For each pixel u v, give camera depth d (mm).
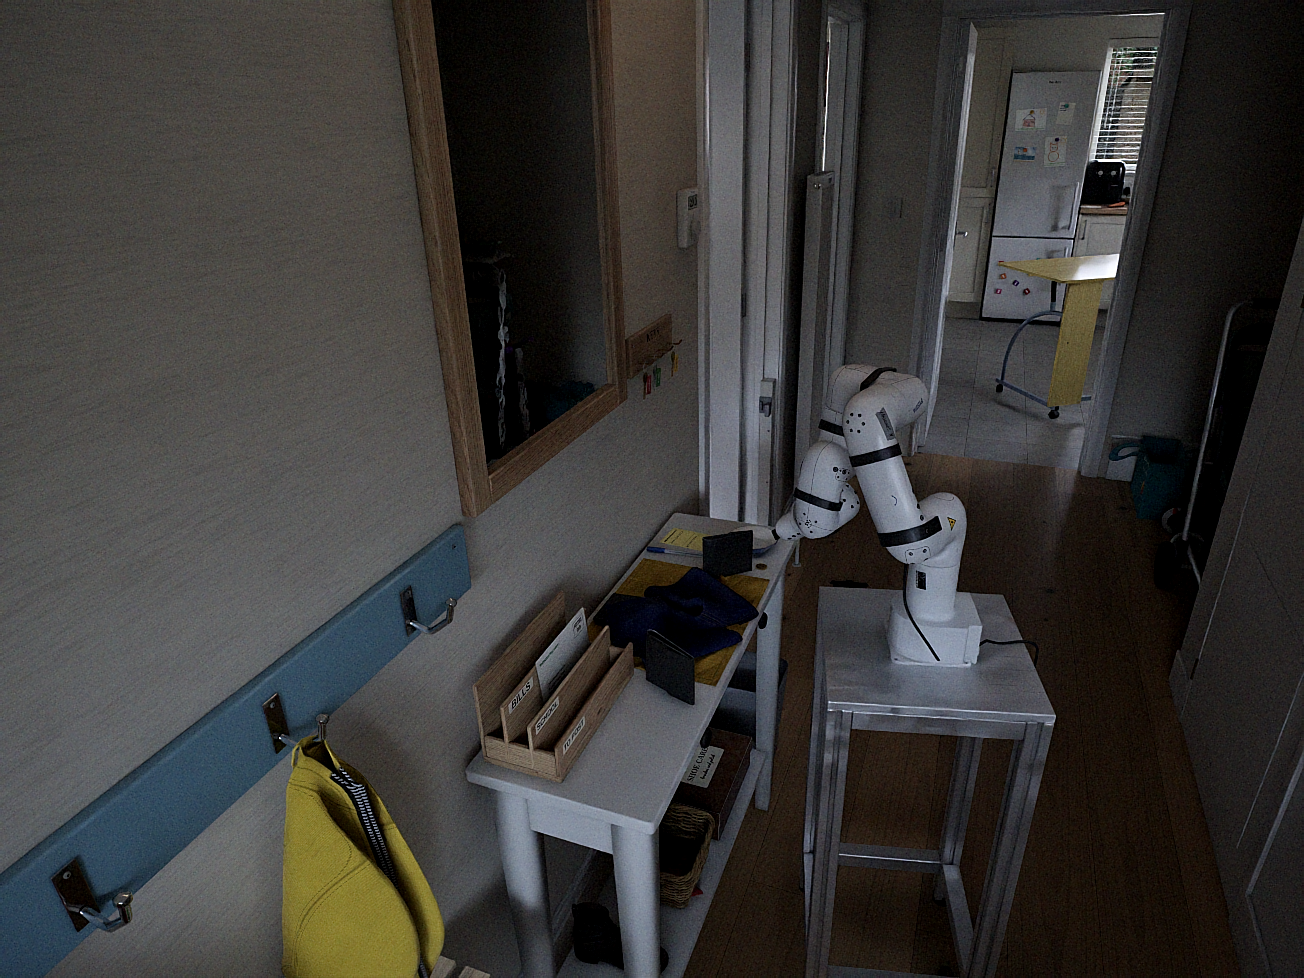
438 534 1115
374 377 954
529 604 1386
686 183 1811
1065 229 6294
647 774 1197
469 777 1216
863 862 1862
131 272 663
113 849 694
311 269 843
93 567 666
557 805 1168
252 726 825
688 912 1668
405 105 940
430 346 1044
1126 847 2015
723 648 1468
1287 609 1756
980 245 6587
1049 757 2303
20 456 602
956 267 6727
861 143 3775
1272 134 3211
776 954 1793
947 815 1799
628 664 1376
